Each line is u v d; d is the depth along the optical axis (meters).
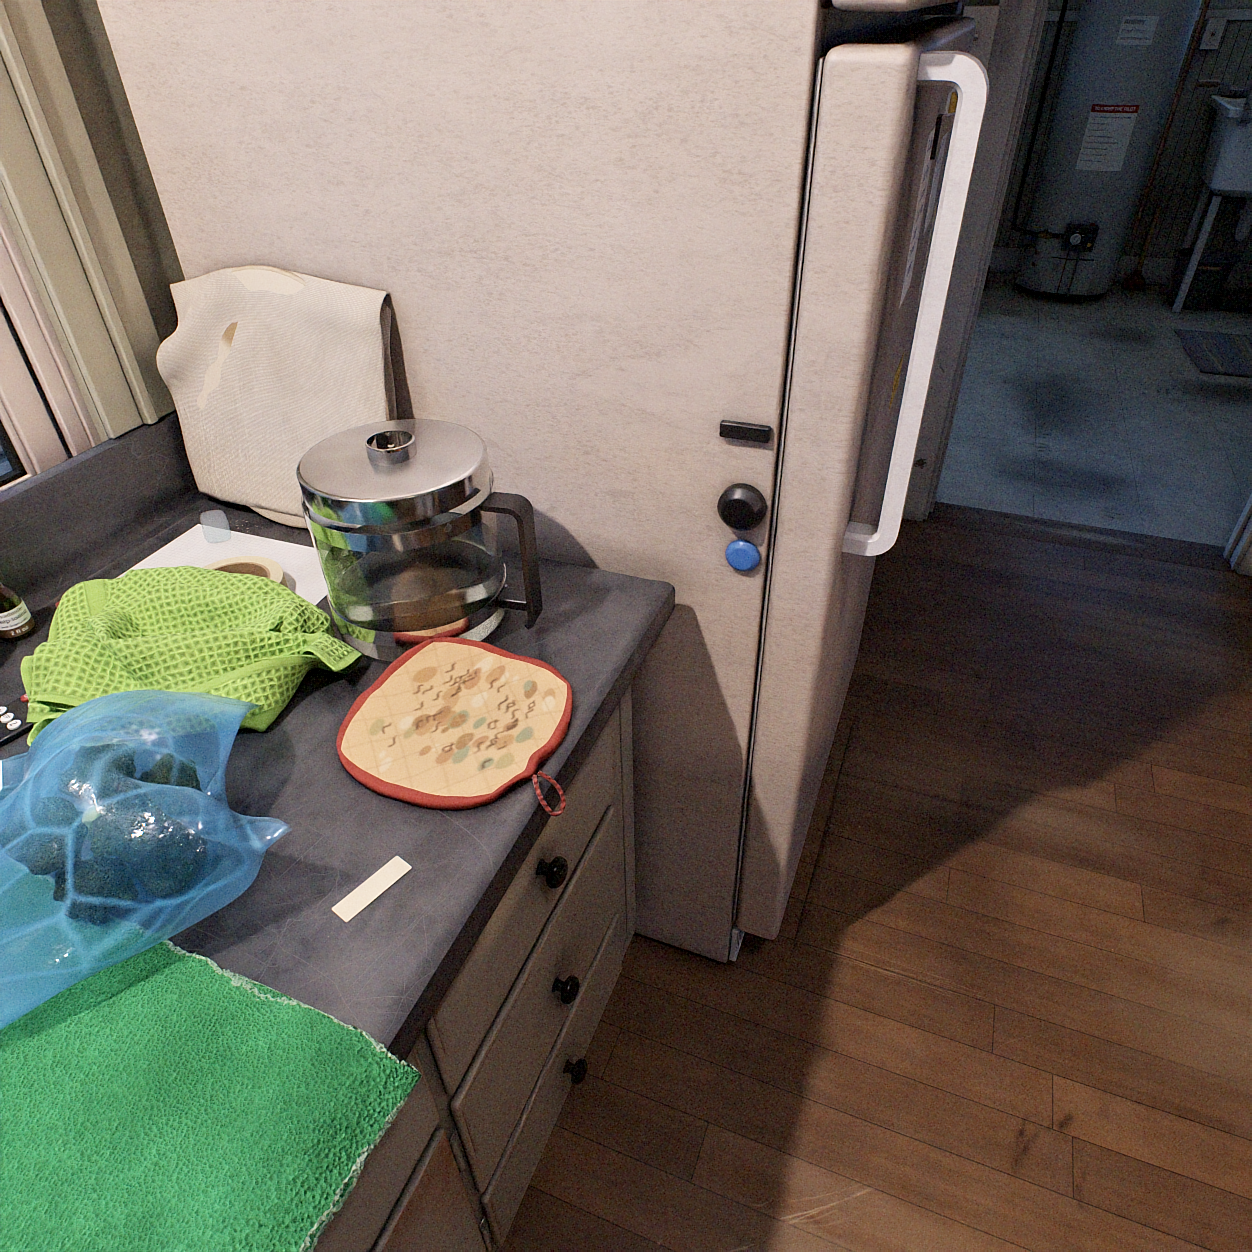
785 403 0.807
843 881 1.530
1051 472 2.790
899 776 1.730
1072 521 2.534
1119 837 1.597
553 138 0.737
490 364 0.893
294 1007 0.537
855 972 1.388
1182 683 1.943
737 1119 1.211
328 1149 0.474
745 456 0.845
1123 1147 1.172
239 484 1.048
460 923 0.598
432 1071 0.731
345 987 0.560
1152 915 1.462
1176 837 1.594
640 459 0.892
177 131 0.870
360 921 0.600
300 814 0.680
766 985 1.373
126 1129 0.483
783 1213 1.116
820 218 0.696
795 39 0.631
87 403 0.969
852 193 0.677
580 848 0.962
